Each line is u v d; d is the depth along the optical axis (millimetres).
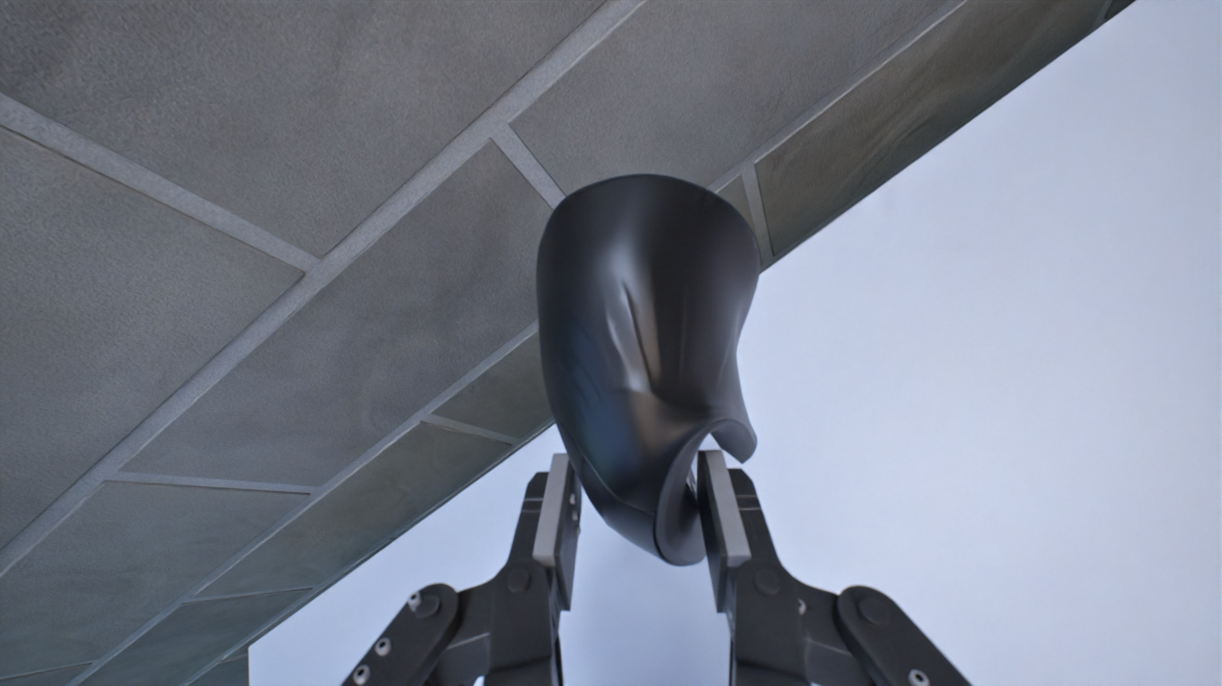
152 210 240
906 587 253
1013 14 420
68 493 361
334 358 374
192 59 204
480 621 96
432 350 419
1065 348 258
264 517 502
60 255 237
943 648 238
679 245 104
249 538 521
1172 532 217
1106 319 255
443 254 343
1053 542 234
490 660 84
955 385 275
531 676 77
